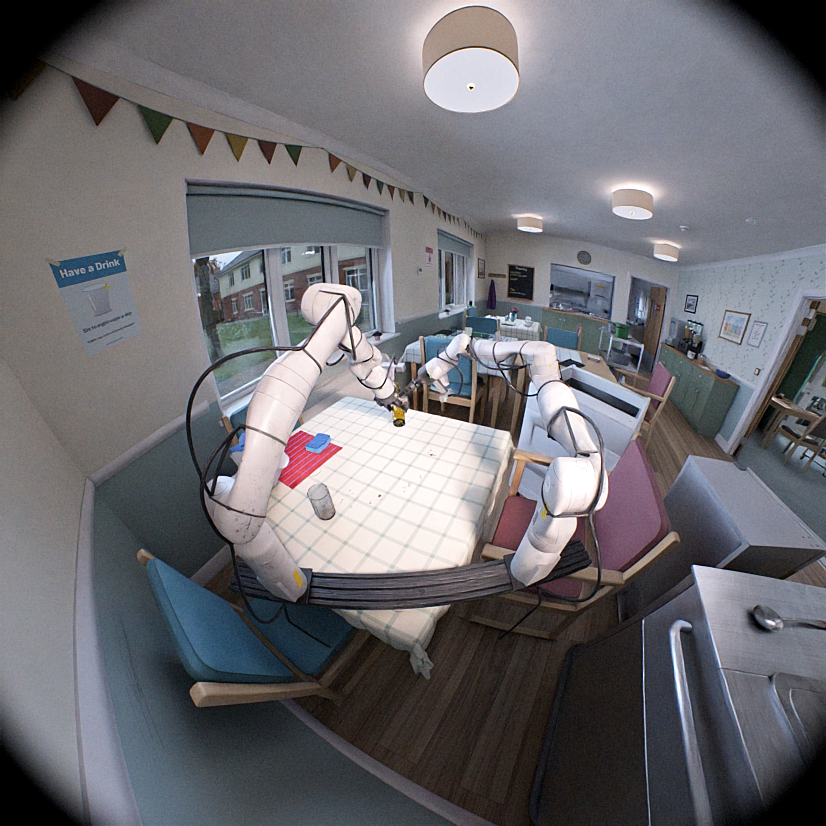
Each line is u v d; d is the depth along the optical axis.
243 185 0.763
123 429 0.609
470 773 0.351
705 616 0.196
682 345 2.856
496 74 0.364
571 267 4.193
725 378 1.679
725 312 1.687
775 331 0.956
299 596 0.460
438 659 0.821
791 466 1.160
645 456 0.641
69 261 0.276
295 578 0.445
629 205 1.151
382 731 0.510
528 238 4.215
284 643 0.546
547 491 0.379
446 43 0.277
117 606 0.256
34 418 0.261
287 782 0.173
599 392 1.328
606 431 0.944
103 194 0.278
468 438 1.063
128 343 0.570
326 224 1.418
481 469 0.897
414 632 0.431
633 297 5.580
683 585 0.297
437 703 0.625
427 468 0.915
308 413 1.561
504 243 4.519
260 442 0.342
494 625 0.940
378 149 1.194
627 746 0.165
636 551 0.474
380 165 1.455
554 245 4.028
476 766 0.371
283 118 0.636
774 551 0.244
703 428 2.025
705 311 2.159
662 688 0.193
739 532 0.327
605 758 0.181
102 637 0.163
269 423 0.353
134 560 0.496
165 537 0.806
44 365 0.289
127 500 0.627
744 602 0.174
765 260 0.915
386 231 1.966
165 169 0.406
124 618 0.251
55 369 0.323
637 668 0.286
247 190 0.795
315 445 0.999
